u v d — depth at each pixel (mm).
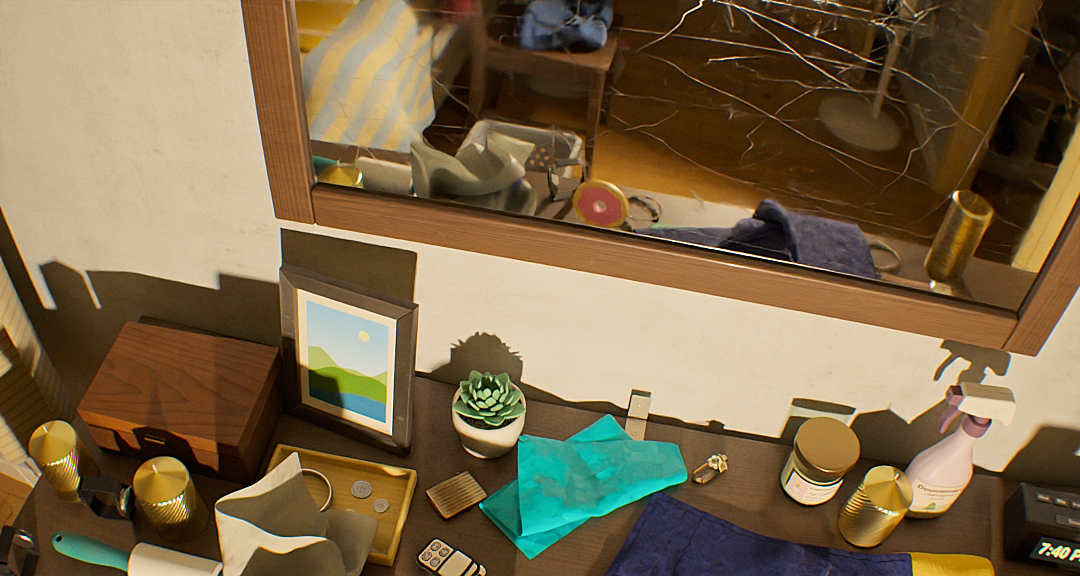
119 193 950
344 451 959
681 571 858
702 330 899
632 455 957
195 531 853
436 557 854
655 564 864
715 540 887
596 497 918
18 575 790
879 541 872
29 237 1060
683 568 861
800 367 906
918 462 867
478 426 933
